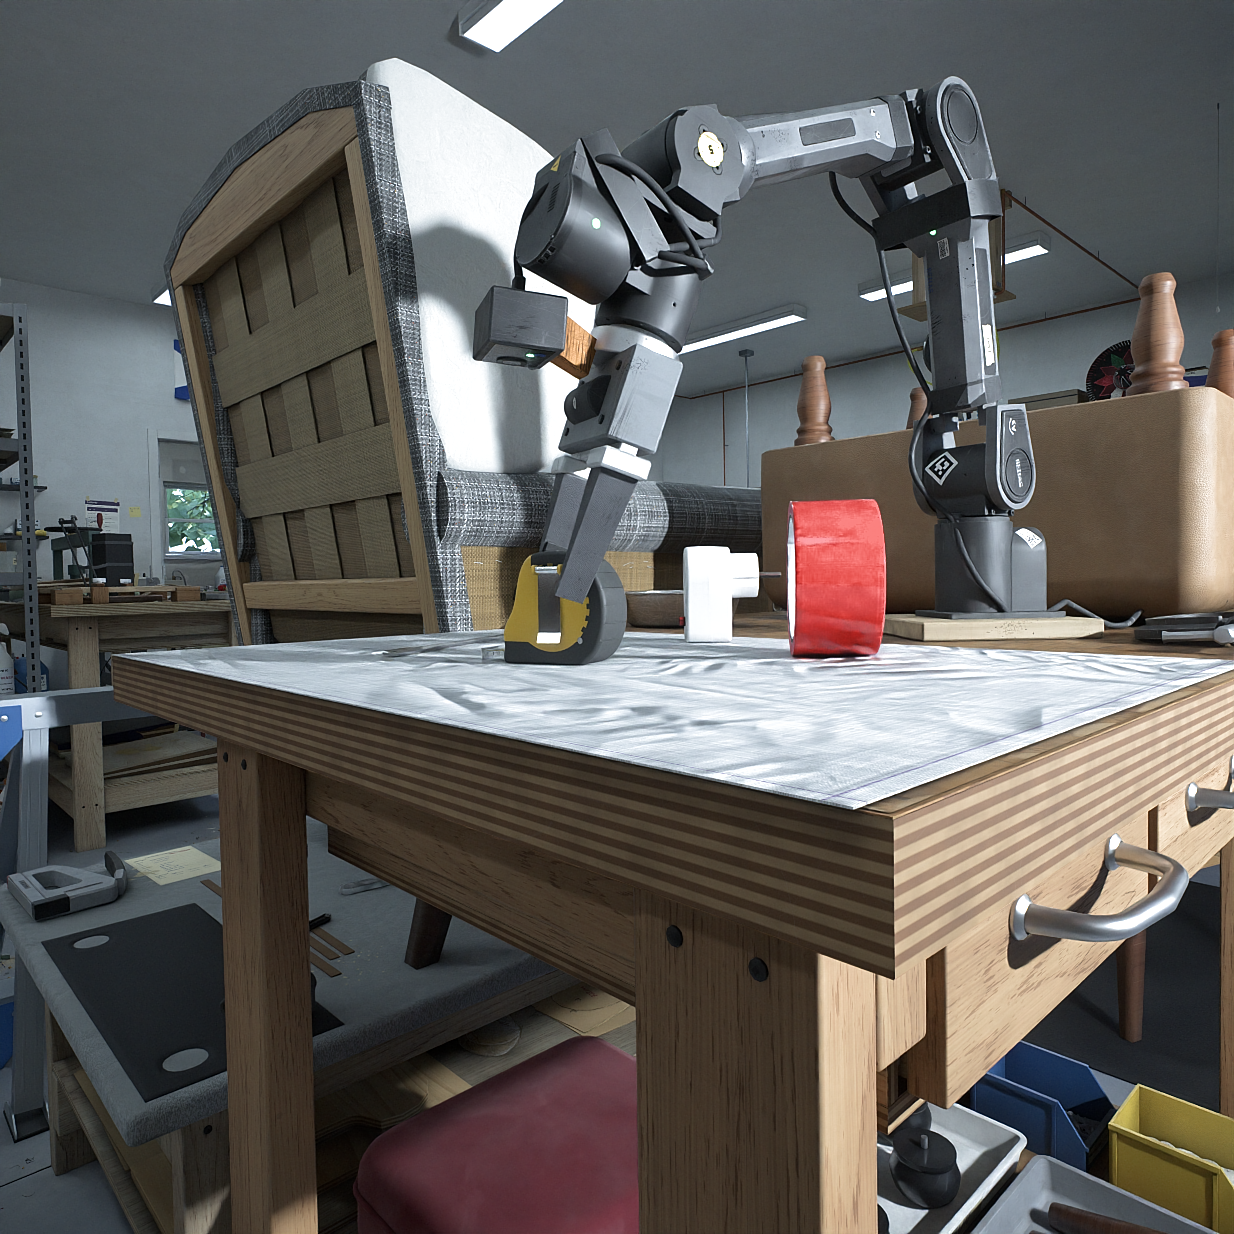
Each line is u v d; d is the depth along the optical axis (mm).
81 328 6000
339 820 626
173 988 986
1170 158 4324
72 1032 904
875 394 8033
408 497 1031
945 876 212
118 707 1762
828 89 3655
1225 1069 1032
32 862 1587
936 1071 345
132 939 1125
